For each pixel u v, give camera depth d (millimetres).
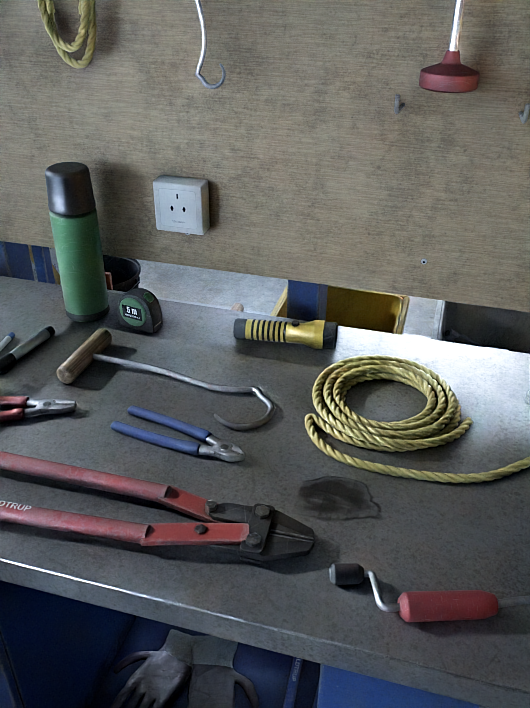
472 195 1028
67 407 993
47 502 853
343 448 942
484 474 885
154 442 939
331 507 849
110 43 1058
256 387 1041
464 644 693
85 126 1142
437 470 907
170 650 1400
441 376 1089
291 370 1100
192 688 1318
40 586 785
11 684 1029
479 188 1020
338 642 694
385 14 935
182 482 884
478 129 978
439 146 1005
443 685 680
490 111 962
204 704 1284
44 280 1670
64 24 1062
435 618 702
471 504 856
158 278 3252
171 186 1117
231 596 739
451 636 701
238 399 1034
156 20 1022
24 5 1064
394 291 1144
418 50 946
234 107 1057
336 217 1105
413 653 684
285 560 780
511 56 919
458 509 849
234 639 735
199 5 933
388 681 766
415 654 683
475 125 976
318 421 977
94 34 1028
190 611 731
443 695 688
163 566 772
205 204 1135
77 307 1202
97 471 863
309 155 1064
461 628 709
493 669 671
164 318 1235
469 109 968
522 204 1015
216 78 1042
